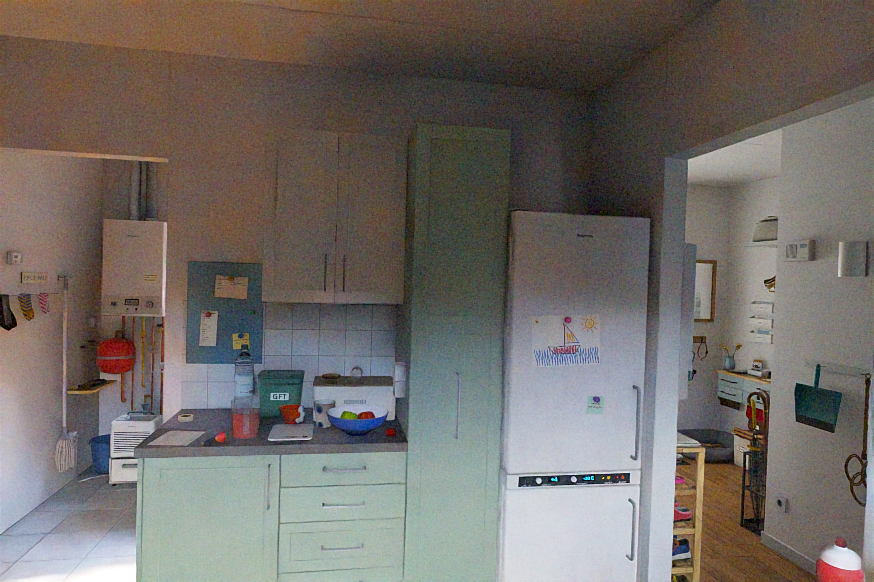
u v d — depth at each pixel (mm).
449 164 2220
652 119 2363
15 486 3325
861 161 2806
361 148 2397
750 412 4882
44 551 3009
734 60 1878
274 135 2331
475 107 2824
